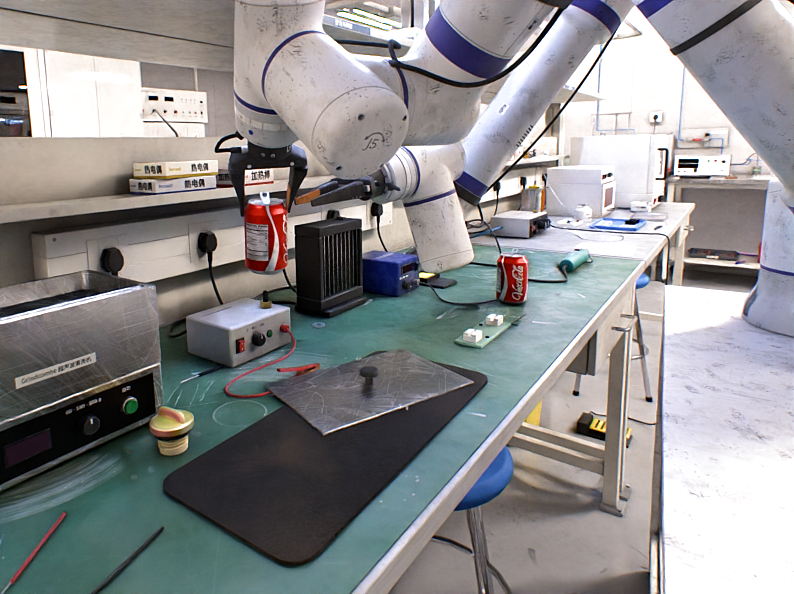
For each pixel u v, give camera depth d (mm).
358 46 1284
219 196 1017
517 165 2776
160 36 1113
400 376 813
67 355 599
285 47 549
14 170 874
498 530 1595
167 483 568
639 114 4837
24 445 565
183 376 853
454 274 1479
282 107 549
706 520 512
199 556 470
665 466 595
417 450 618
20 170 881
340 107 485
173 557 470
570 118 5207
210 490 555
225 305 999
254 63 580
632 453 1972
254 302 1014
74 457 630
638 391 2456
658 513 1385
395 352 909
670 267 4818
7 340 548
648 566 1422
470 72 554
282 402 756
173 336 1016
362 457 607
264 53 565
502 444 673
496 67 555
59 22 969
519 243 1910
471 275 1462
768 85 793
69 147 942
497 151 1047
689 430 667
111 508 537
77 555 476
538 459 1948
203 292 1203
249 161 722
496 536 1571
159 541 489
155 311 687
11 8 871
